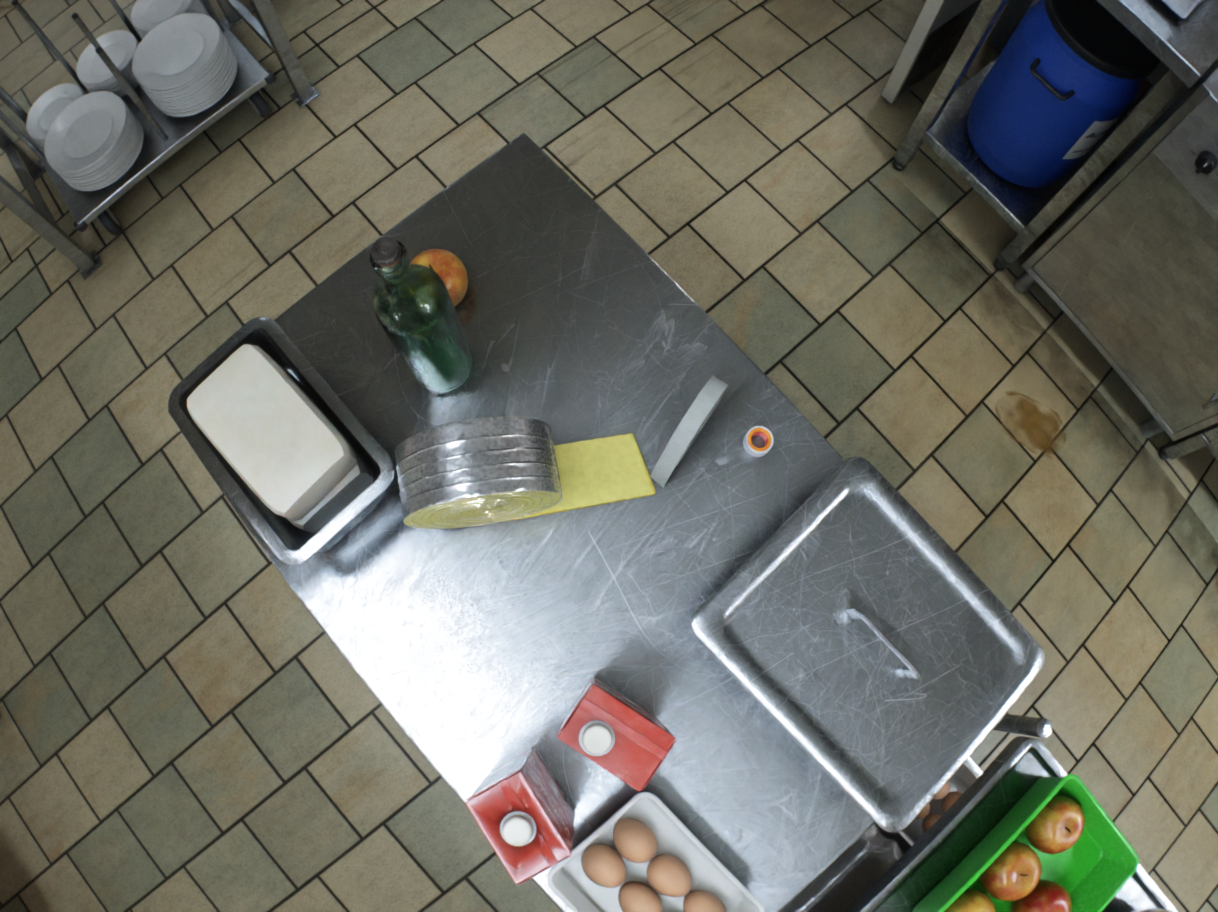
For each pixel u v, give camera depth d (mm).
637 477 942
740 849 846
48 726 1662
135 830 1611
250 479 805
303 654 1723
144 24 1826
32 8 2202
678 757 872
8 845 1583
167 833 1613
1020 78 1525
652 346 988
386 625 904
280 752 1669
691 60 2108
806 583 822
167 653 1718
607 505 940
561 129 2046
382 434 958
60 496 1801
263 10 1710
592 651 900
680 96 2077
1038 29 1427
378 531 930
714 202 1999
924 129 1832
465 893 1601
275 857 1610
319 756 1671
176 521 1790
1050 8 1362
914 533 831
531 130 2045
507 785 684
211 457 847
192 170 2021
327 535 829
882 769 775
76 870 1578
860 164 2033
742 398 973
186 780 1646
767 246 1969
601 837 847
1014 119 1612
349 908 1586
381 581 916
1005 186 1803
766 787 863
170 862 1596
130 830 1612
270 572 1766
